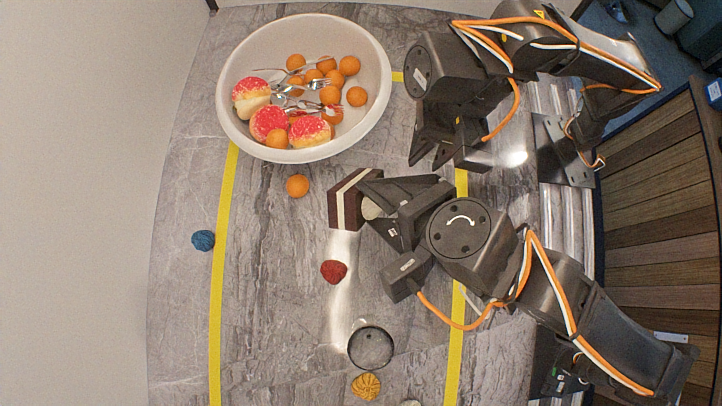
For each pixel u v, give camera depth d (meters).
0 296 0.258
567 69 0.280
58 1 0.295
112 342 0.522
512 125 0.782
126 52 0.511
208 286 0.688
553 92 0.786
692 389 0.713
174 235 0.707
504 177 0.754
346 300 0.693
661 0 1.899
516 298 0.288
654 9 2.050
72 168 0.418
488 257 0.249
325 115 0.722
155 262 0.693
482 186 0.748
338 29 0.692
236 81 0.686
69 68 0.367
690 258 0.868
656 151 1.086
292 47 0.753
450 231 0.272
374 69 0.696
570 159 0.725
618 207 1.371
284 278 0.698
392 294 0.339
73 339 0.407
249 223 0.718
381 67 0.641
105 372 0.482
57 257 0.387
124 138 0.564
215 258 0.700
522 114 0.790
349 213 0.428
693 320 0.799
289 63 0.747
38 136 0.329
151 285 0.681
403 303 0.694
